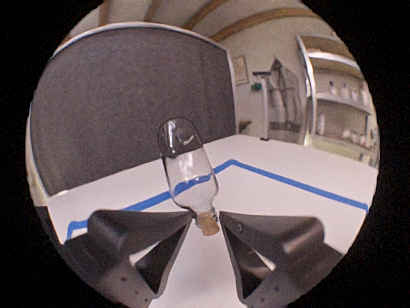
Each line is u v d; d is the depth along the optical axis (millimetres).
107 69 187
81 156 194
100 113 229
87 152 215
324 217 54
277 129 864
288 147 390
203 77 474
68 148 145
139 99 322
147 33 206
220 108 608
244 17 420
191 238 109
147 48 250
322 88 345
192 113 493
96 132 234
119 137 304
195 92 478
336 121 320
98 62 139
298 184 161
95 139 236
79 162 189
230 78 609
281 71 601
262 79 423
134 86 291
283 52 487
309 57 225
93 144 233
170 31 265
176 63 365
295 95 593
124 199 182
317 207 82
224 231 55
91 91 173
